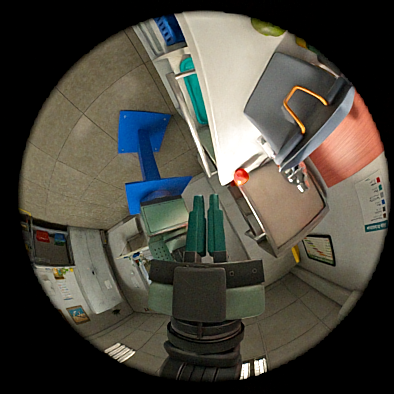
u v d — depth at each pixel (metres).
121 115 0.598
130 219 2.245
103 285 1.230
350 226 0.243
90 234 1.651
